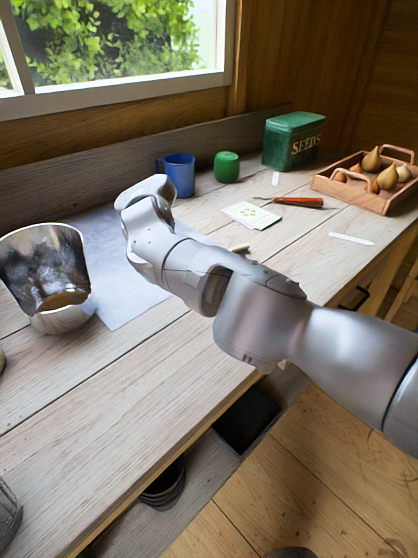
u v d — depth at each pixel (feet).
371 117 5.263
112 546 2.557
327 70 4.404
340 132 5.538
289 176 3.226
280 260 2.141
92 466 1.158
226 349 0.798
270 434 4.064
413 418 0.543
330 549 3.209
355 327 0.661
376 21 4.543
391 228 2.501
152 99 2.776
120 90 2.469
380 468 3.794
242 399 3.539
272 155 3.291
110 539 2.590
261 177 3.187
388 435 0.595
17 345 1.554
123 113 2.652
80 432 1.248
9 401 1.336
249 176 3.198
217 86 3.108
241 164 3.438
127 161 2.659
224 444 3.179
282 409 3.474
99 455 1.186
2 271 1.463
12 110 2.047
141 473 1.145
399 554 3.213
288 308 0.756
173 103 2.941
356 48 4.655
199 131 3.051
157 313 1.741
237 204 2.714
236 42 2.984
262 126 3.671
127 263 2.063
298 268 2.080
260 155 3.665
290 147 3.145
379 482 3.680
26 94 2.062
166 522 2.686
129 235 1.112
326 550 3.203
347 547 3.225
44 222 2.407
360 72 4.962
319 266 2.103
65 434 1.241
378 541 3.269
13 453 1.183
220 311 0.831
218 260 0.876
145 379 1.433
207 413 1.322
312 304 0.790
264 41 3.361
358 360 0.621
